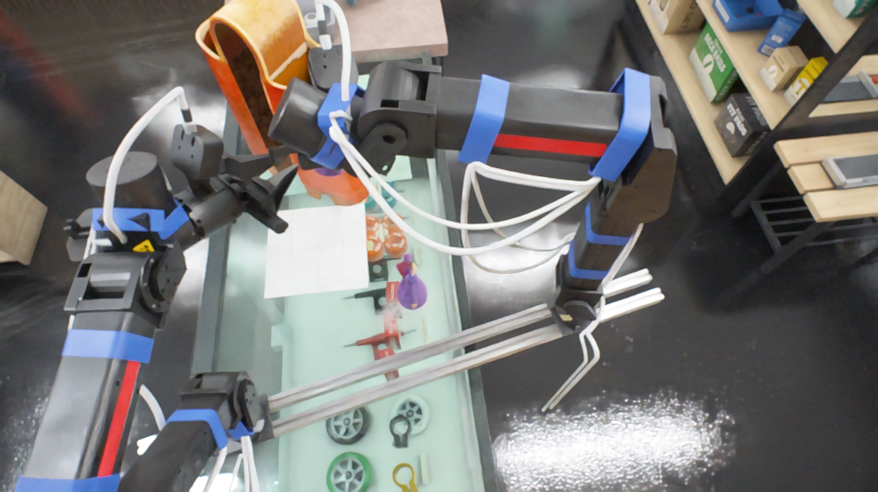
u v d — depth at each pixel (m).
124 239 0.474
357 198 0.946
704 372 1.750
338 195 0.927
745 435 1.647
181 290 1.923
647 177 0.438
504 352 0.797
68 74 2.514
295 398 0.764
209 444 0.568
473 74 2.487
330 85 0.519
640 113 0.418
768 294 1.893
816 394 1.710
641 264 1.960
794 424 1.663
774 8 1.922
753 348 1.791
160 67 2.533
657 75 2.472
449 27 2.663
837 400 1.700
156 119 2.359
